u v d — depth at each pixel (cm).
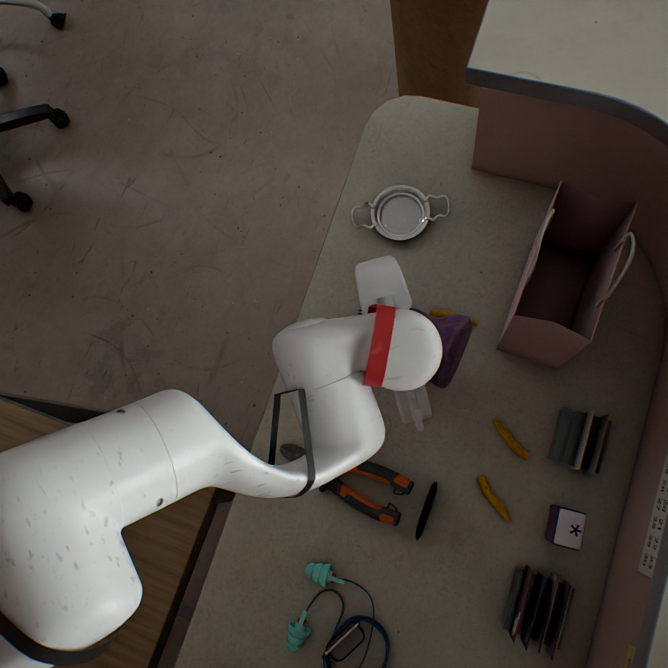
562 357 78.3
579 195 71.5
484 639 80.1
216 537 162.6
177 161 188.7
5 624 39.5
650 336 85.4
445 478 85.0
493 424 85.7
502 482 83.9
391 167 96.2
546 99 65.7
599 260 81.2
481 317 89.2
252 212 181.6
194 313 177.2
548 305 88.1
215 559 86.9
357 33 189.8
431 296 90.9
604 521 81.2
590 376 85.4
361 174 96.6
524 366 86.9
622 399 84.1
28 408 100.7
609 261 72.9
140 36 200.6
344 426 55.4
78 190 191.2
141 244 184.2
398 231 93.7
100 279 183.6
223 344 174.0
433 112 97.2
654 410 80.9
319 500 86.7
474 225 92.3
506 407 86.0
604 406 84.3
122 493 43.7
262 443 89.5
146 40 199.9
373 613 81.4
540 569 81.0
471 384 87.3
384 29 188.8
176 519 90.6
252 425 167.8
